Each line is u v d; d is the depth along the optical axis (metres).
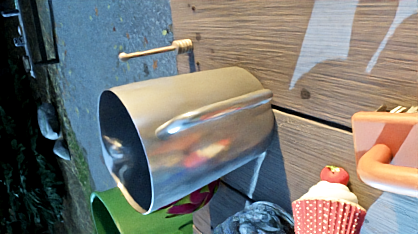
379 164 0.197
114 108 0.381
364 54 0.267
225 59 0.421
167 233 1.346
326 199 0.279
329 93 0.305
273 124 0.374
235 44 0.398
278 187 0.399
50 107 6.742
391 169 0.188
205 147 0.312
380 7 0.245
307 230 0.280
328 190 0.288
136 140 0.412
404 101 0.248
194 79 0.347
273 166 0.397
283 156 0.379
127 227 1.296
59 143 6.598
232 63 0.412
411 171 0.178
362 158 0.216
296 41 0.322
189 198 0.443
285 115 0.360
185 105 0.312
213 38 0.430
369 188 0.294
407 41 0.235
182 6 0.471
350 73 0.282
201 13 0.438
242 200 0.471
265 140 0.374
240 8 0.374
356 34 0.268
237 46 0.396
